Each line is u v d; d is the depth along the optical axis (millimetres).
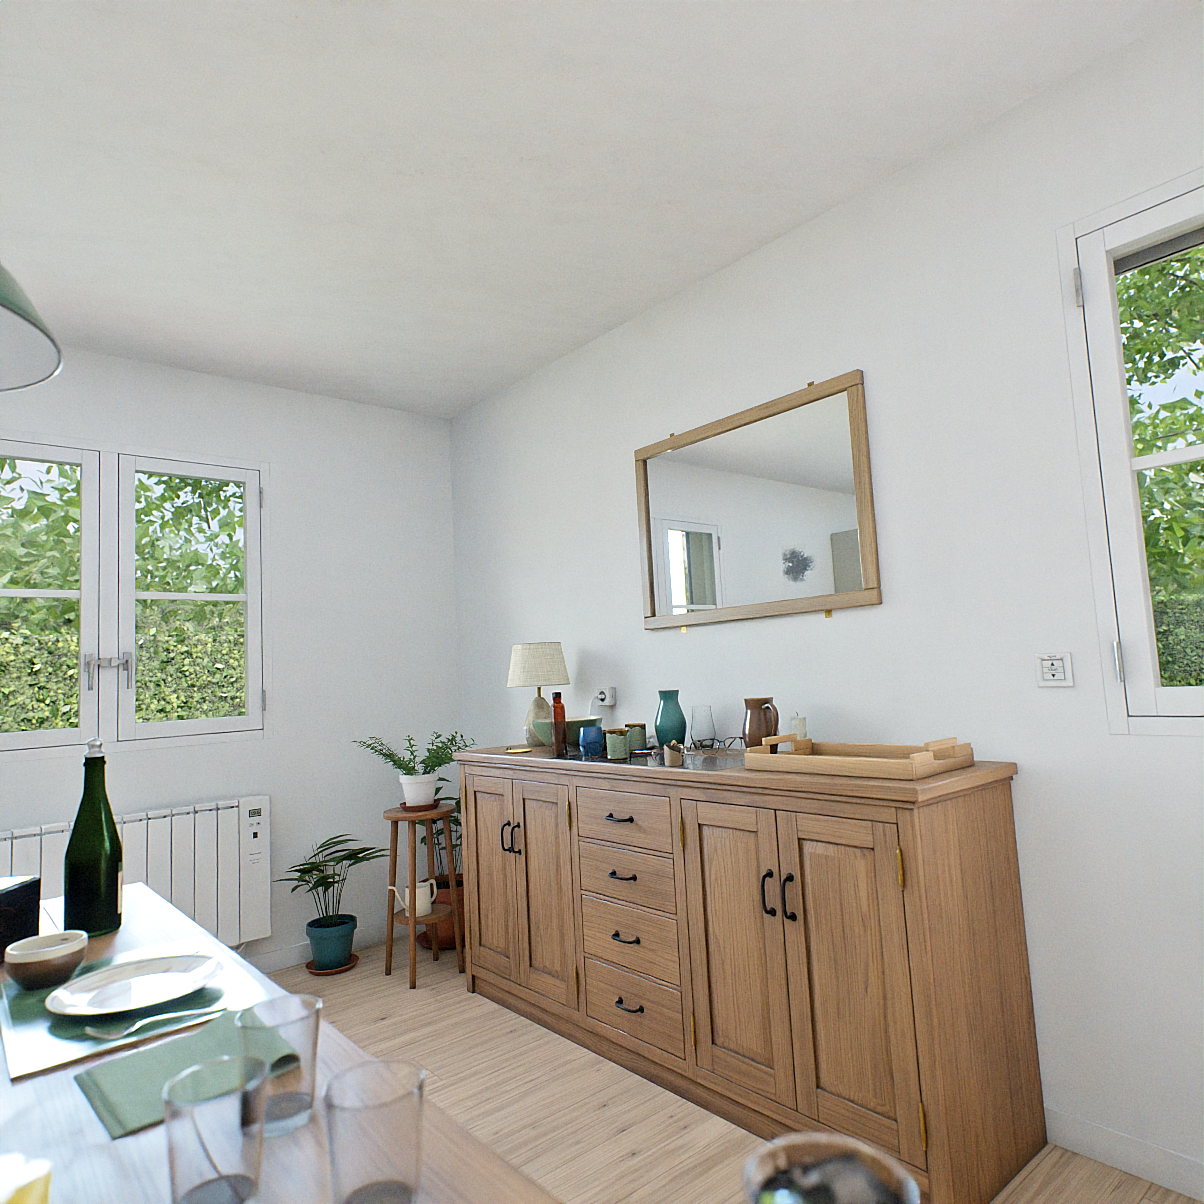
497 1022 2704
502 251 2551
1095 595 1849
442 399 3850
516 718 3627
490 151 2069
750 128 2035
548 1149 1966
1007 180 2020
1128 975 1787
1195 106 1727
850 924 1775
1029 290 1974
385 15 1637
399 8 1622
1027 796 1953
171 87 1802
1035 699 1944
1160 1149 1728
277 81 1798
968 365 2084
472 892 2974
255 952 3289
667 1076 2208
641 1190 1793
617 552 3121
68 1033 961
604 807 2413
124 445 3171
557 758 2609
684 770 2145
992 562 2027
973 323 2077
